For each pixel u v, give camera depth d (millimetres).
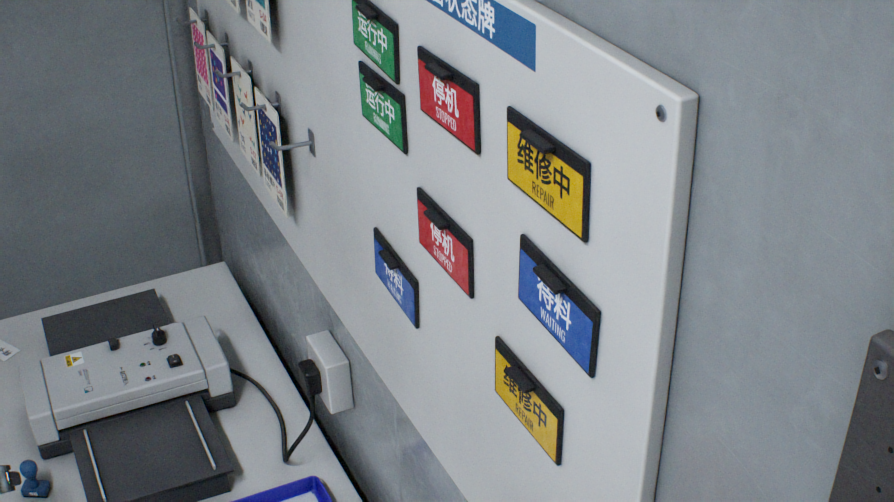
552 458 853
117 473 1490
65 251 2082
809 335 551
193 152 2111
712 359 644
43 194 2005
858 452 481
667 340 673
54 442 1567
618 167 661
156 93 2019
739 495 649
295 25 1241
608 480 779
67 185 2020
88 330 1807
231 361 1798
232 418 1669
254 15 1337
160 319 1834
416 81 934
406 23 922
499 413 948
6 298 2066
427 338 1077
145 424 1585
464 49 826
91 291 2150
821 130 505
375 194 1116
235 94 1555
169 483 1474
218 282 2011
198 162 2123
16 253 2033
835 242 515
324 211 1318
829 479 561
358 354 1400
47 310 1935
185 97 2049
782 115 530
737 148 572
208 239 2217
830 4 475
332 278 1362
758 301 587
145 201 2115
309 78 1239
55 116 1944
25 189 1982
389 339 1199
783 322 570
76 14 1872
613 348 725
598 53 649
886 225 478
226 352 1820
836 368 536
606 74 646
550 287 757
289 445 1613
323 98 1206
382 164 1072
